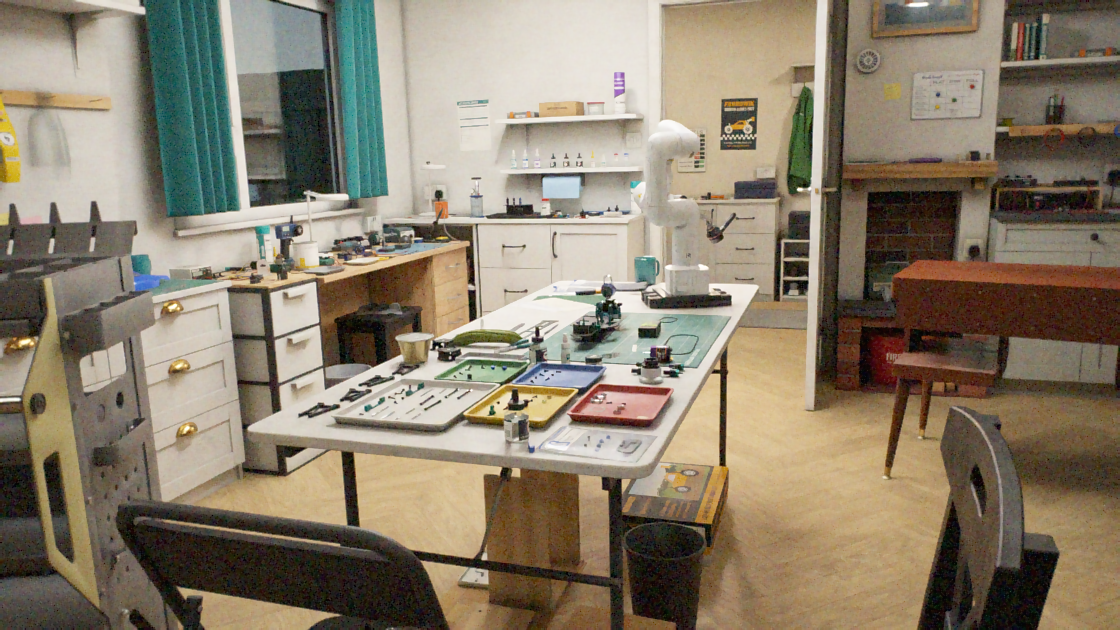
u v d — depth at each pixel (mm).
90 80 3016
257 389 3233
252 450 3299
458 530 2741
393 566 939
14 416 1664
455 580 2416
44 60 2840
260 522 959
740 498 2930
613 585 1460
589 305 2579
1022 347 3964
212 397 3050
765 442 3486
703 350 1955
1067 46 4046
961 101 4017
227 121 3478
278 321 3177
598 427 1432
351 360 4684
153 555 1085
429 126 5191
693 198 6969
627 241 4509
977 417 921
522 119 4784
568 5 4773
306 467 3348
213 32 3399
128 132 3184
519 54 4920
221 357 3087
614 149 4850
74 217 2973
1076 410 3787
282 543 989
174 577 1106
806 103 6672
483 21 4950
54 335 1363
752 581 2363
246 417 3277
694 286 2502
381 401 1593
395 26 5036
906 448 3370
